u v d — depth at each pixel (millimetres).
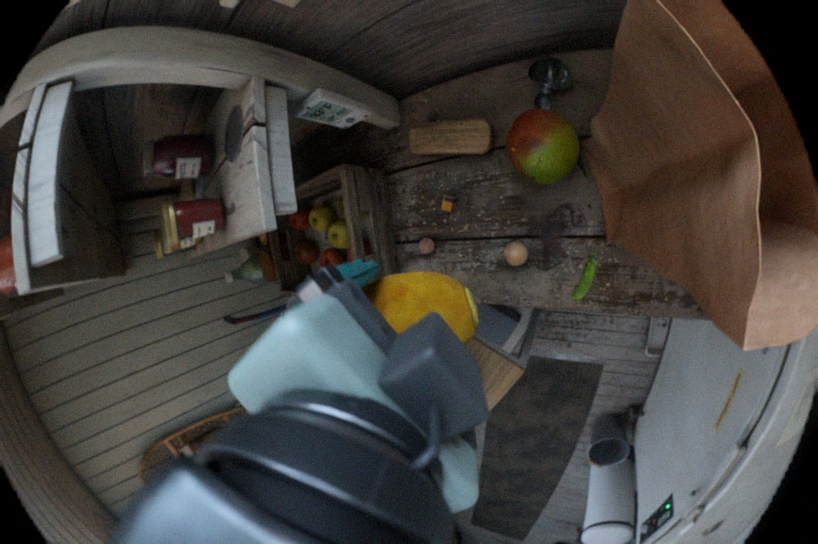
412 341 76
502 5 184
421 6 201
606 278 315
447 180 440
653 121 79
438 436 51
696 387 401
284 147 269
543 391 1259
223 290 945
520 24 217
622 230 223
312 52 275
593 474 970
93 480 313
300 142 655
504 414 1462
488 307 1099
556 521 1348
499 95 330
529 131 243
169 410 712
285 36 222
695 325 478
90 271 224
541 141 233
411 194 495
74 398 366
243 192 272
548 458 1315
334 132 632
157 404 672
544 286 385
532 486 1441
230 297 973
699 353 427
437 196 462
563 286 364
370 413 52
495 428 1535
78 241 180
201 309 864
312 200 682
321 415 50
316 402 52
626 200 196
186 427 738
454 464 68
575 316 1067
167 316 742
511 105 325
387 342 92
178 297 781
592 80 231
